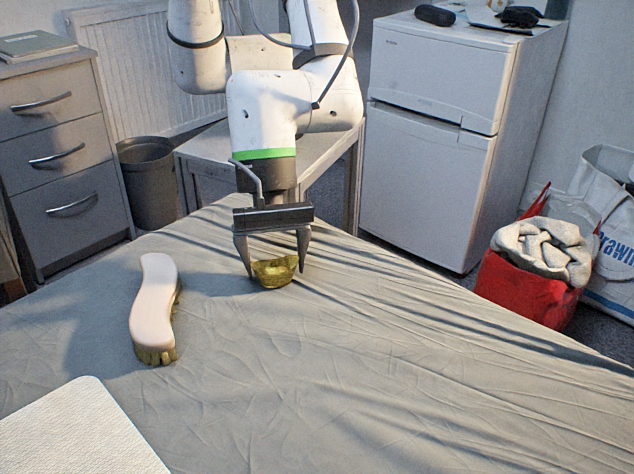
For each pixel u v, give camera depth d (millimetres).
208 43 1105
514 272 1380
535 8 1775
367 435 631
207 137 1343
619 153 1772
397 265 921
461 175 1670
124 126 2157
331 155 1320
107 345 750
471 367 724
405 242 1952
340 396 681
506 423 650
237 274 890
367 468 598
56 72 1580
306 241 858
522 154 1870
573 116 1847
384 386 697
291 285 866
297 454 611
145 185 1982
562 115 1871
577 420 655
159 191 2026
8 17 1760
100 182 1843
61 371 709
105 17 1920
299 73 820
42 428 629
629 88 1692
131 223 2018
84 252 1948
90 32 1905
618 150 1769
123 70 2064
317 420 651
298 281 874
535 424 649
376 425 644
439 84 1576
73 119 1678
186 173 1299
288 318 802
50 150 1659
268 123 785
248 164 797
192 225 1014
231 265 911
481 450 618
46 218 1737
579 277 1381
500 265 1415
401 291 858
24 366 715
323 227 1013
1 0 1724
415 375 712
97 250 1990
